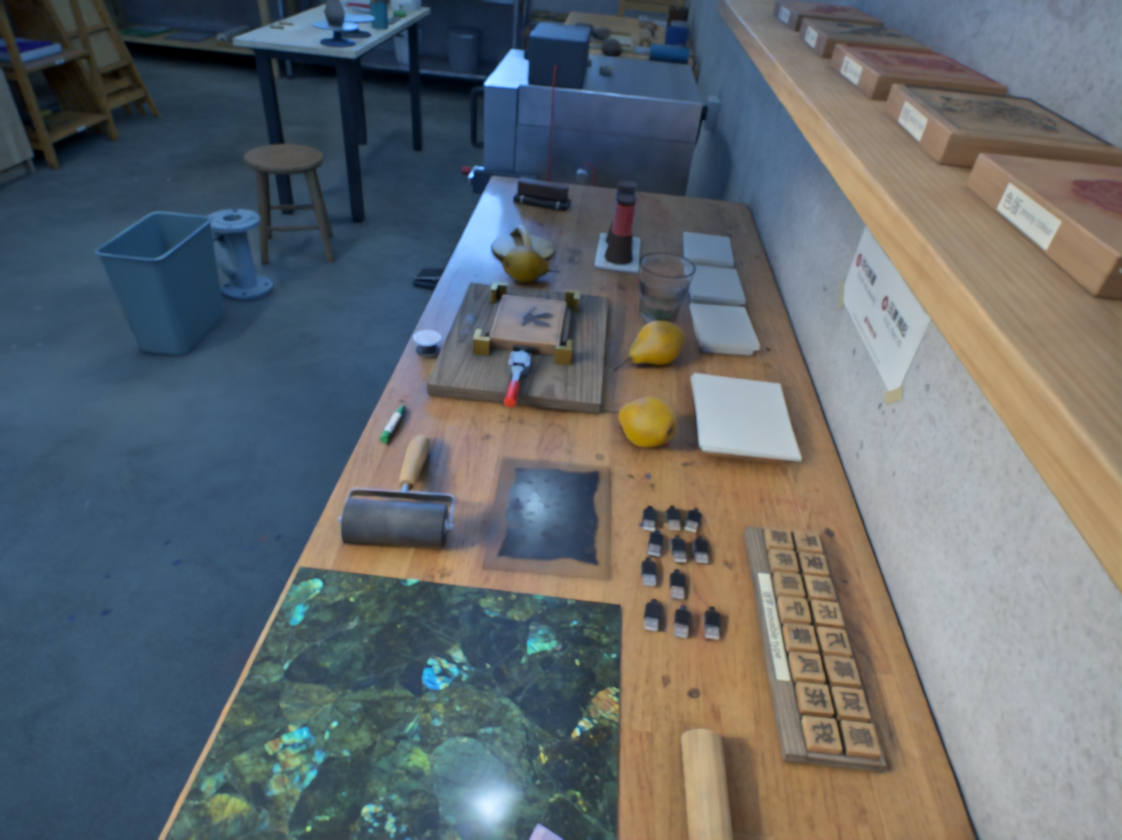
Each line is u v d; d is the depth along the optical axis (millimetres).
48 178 3427
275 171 2684
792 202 1263
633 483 822
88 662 1439
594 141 1803
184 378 2232
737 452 847
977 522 588
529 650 630
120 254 2211
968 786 560
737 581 716
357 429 2101
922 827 537
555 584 694
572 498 784
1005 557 546
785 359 1075
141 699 1387
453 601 665
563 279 1231
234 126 4309
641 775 551
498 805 522
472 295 1113
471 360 964
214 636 1511
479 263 1254
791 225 1252
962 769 570
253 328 2500
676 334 1003
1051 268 298
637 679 618
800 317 1138
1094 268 278
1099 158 399
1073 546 475
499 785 534
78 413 2055
